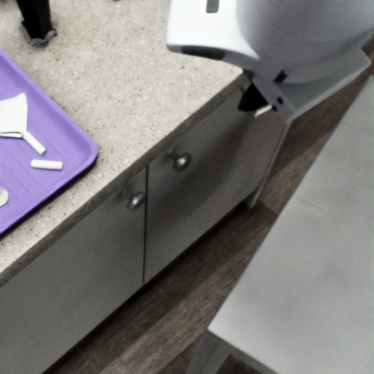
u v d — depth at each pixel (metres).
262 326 0.717
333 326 0.703
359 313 0.704
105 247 1.005
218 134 0.967
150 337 1.511
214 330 0.726
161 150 0.736
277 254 0.748
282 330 0.712
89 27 0.795
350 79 0.442
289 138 1.657
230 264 1.548
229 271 1.541
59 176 0.710
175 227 1.216
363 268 0.723
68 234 0.848
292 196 0.775
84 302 1.171
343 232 0.744
